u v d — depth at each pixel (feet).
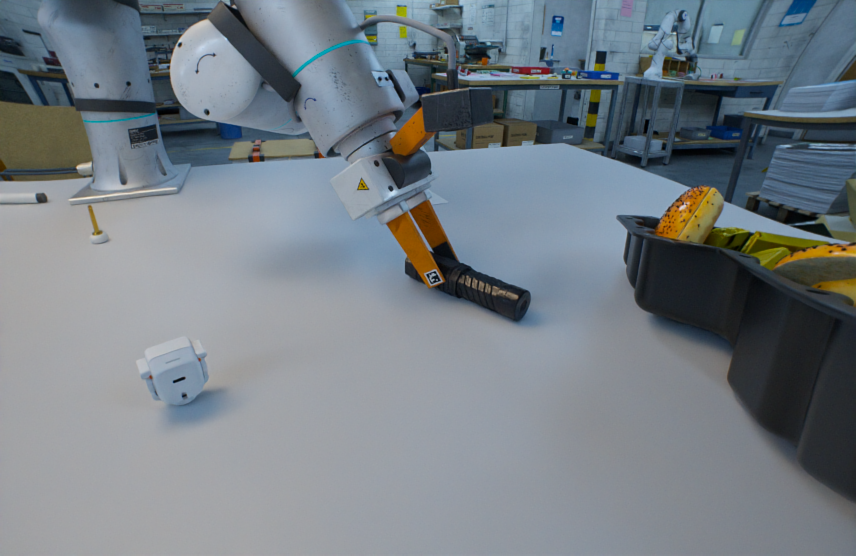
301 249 1.864
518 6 19.700
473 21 23.962
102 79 2.244
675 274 1.258
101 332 1.305
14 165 9.172
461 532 0.783
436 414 1.041
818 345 0.806
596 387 1.129
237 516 0.797
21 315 1.380
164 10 22.820
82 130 9.250
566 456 0.936
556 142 14.295
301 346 1.269
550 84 12.869
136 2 2.301
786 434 0.863
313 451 0.942
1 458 0.916
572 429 1.004
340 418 1.027
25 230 2.029
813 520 0.819
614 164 3.254
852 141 19.315
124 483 0.845
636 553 0.737
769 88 15.512
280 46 1.336
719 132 16.583
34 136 9.049
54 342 1.252
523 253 1.851
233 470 0.891
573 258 1.812
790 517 0.815
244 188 2.629
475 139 12.991
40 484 0.855
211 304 1.466
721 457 0.917
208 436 0.969
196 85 1.393
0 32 22.340
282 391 1.105
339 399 1.082
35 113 8.902
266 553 0.735
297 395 1.093
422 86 30.030
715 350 1.261
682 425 1.005
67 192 2.582
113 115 2.332
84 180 2.819
